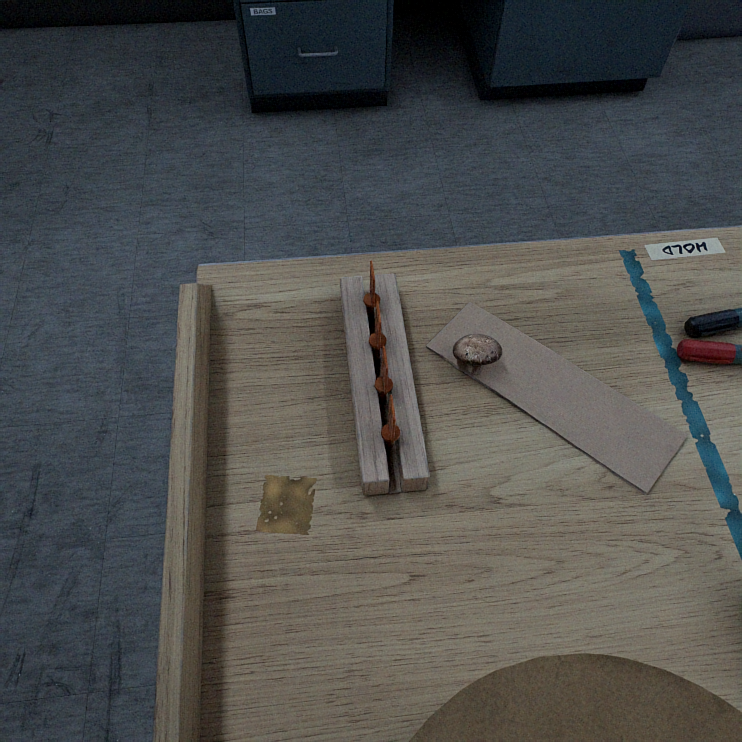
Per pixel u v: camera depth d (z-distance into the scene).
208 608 0.566
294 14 1.961
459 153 2.195
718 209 2.071
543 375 0.693
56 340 1.766
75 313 1.815
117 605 1.403
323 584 0.578
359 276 0.728
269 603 0.568
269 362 0.701
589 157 2.194
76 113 2.273
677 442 0.653
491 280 0.767
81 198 2.054
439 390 0.686
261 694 0.531
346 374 0.695
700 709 0.311
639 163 2.181
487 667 0.544
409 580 0.581
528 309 0.745
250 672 0.539
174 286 1.872
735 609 0.572
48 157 2.151
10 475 1.558
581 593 0.577
